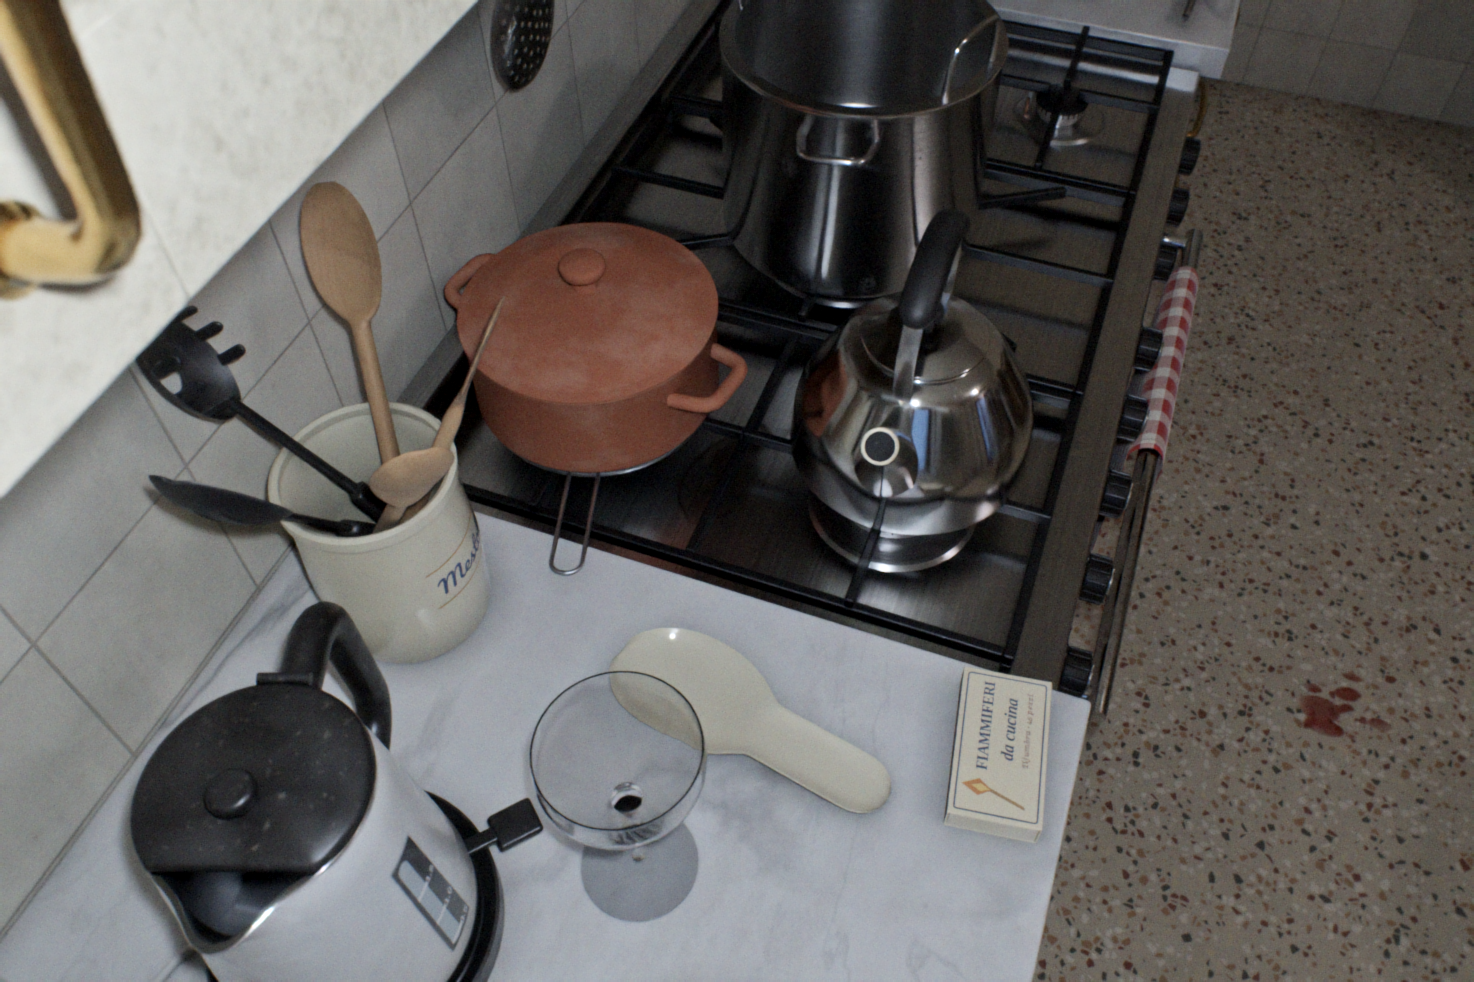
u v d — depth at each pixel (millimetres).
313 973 620
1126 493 1076
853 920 766
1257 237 2551
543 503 1020
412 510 818
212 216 297
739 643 895
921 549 982
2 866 751
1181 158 1396
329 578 802
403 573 799
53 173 248
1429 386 2276
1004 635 934
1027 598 921
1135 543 1169
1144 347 1194
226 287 802
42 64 189
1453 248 2523
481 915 756
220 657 891
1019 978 743
